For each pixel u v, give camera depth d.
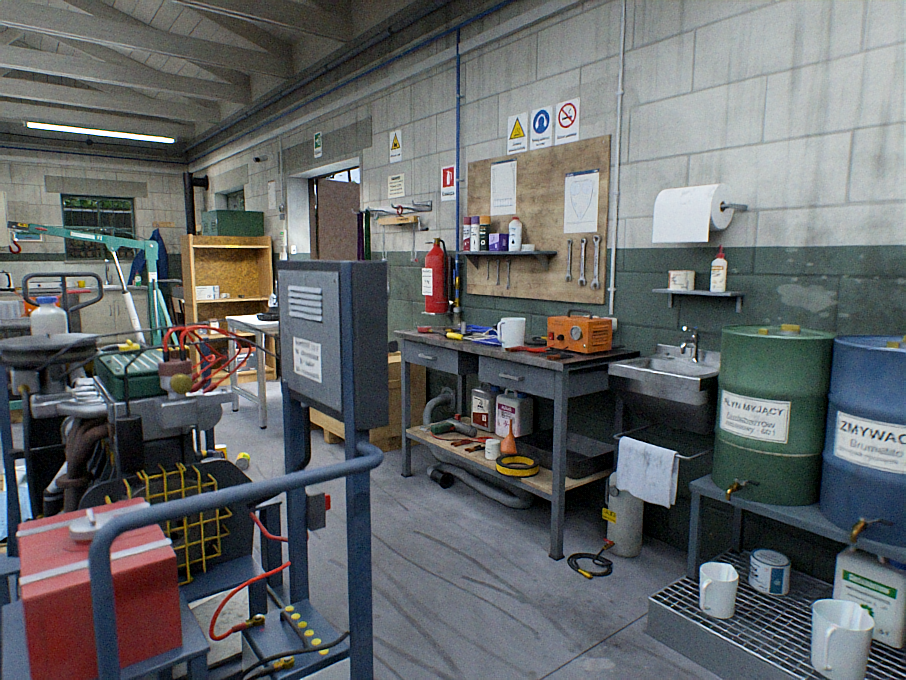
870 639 1.583
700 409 2.135
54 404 1.476
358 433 1.183
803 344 1.821
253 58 5.281
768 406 1.875
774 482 1.894
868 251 1.954
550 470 2.760
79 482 1.488
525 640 1.993
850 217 1.988
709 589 1.892
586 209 2.853
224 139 7.252
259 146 6.330
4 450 1.879
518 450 2.913
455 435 3.299
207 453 1.687
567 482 2.614
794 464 1.874
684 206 2.240
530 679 1.809
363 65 4.450
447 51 3.573
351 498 1.204
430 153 3.865
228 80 6.316
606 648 1.953
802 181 2.097
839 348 1.743
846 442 1.712
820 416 1.868
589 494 3.011
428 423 3.803
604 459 2.735
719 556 2.287
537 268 3.148
